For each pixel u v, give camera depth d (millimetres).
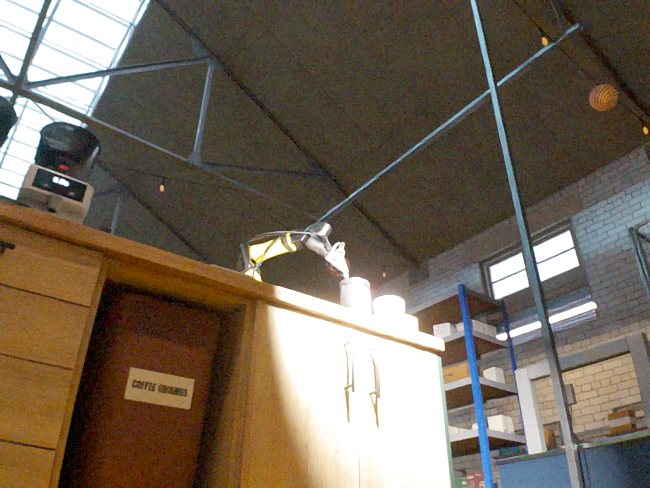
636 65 6113
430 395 1689
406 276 9500
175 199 10899
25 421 993
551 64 6510
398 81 7430
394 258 9091
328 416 1419
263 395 1327
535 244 7632
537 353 6933
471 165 7752
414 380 1674
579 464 2481
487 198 7981
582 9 6001
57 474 1005
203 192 10432
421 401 1654
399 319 1726
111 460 1106
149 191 11076
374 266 9779
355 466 1406
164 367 1251
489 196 7947
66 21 10218
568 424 2560
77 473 1109
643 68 6099
